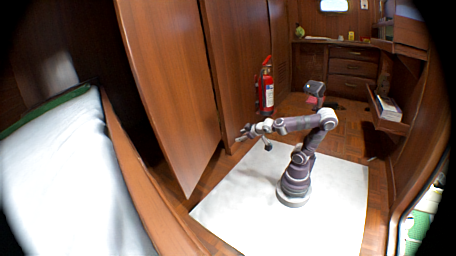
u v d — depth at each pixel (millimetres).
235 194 770
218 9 694
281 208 657
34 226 72
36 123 420
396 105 621
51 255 58
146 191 165
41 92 927
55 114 441
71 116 352
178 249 107
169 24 467
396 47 405
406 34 342
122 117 1618
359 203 564
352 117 1201
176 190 866
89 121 290
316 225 548
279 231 568
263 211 663
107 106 525
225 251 550
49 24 810
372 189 612
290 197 645
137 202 153
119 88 1523
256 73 1117
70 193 111
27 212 86
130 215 163
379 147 832
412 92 480
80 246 68
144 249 122
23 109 773
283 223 594
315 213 595
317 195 669
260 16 1008
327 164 816
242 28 877
